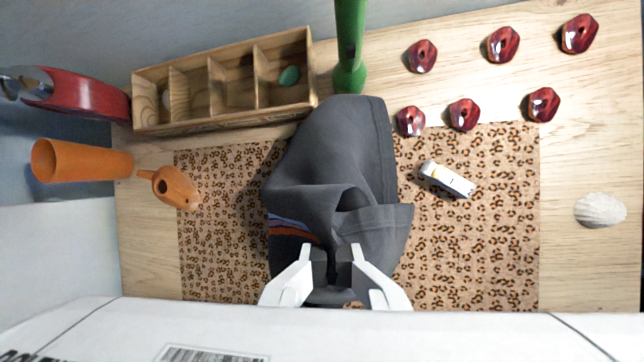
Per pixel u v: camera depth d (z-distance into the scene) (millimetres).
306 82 224
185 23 195
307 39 185
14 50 215
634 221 161
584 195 169
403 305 54
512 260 182
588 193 168
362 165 205
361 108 190
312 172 163
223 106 242
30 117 311
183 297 284
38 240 287
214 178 262
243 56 224
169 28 200
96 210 360
